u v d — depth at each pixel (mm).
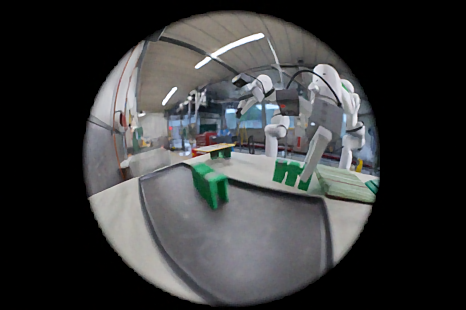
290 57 1101
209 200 109
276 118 603
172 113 5717
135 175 507
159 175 184
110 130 223
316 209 72
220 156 326
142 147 951
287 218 76
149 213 73
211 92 4024
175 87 2933
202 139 2875
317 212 66
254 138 7389
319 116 82
